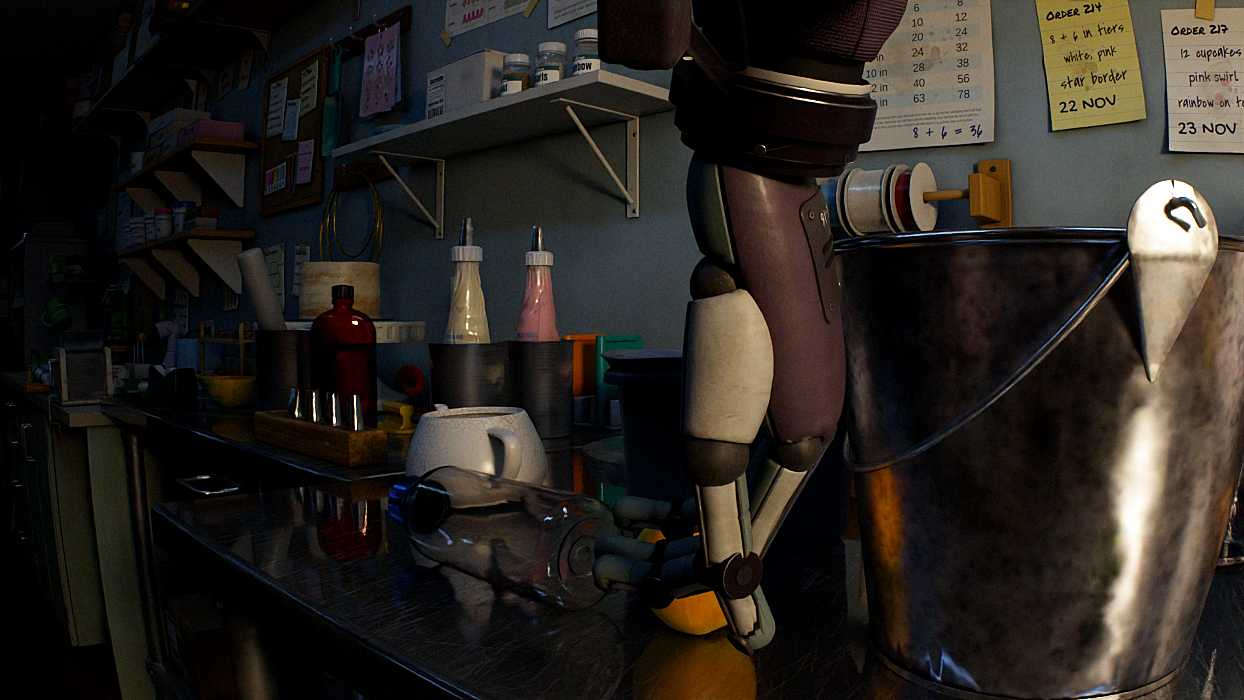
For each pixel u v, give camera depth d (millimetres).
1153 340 287
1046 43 966
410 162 1817
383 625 446
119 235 3699
